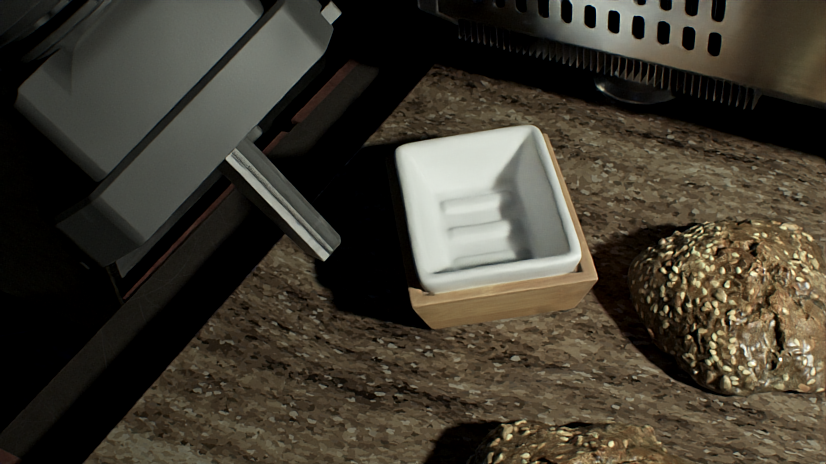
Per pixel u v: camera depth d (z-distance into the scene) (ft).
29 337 6.013
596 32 2.183
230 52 1.256
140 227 1.239
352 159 2.440
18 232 2.578
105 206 1.219
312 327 2.107
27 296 2.784
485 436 1.897
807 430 1.845
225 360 2.070
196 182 1.259
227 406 1.994
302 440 1.926
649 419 1.889
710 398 1.908
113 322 2.328
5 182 2.451
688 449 1.841
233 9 1.253
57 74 1.180
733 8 2.000
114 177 1.219
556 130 2.444
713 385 1.891
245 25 1.262
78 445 2.112
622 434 1.770
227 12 1.251
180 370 2.063
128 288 2.516
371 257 2.223
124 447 1.952
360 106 2.764
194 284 2.383
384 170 2.404
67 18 1.162
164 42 1.225
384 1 2.745
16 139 2.305
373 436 1.918
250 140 1.326
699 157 2.339
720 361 1.868
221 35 1.252
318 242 1.398
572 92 2.532
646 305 1.988
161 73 1.229
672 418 1.886
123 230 1.235
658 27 2.161
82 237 1.249
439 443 1.895
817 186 2.245
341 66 3.005
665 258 2.000
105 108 1.209
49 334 6.023
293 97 2.871
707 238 2.001
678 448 1.844
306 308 2.143
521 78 2.587
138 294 2.378
